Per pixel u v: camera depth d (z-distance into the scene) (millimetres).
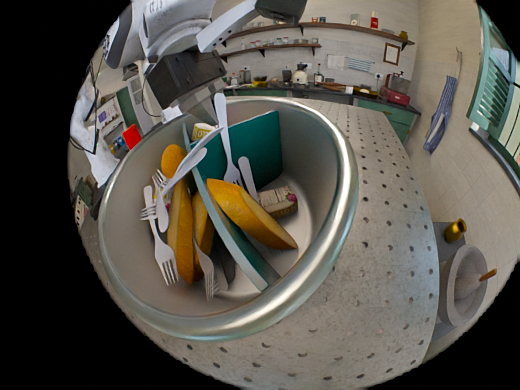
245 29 1248
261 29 1254
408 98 1137
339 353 51
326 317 105
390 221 222
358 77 1571
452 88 589
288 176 303
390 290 124
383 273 149
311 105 726
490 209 242
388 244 187
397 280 134
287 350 59
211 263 103
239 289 129
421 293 101
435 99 885
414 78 1238
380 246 186
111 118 1412
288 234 197
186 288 82
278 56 1609
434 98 899
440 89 782
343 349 57
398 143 453
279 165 288
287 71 1580
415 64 1148
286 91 1410
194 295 76
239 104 228
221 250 172
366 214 238
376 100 1207
